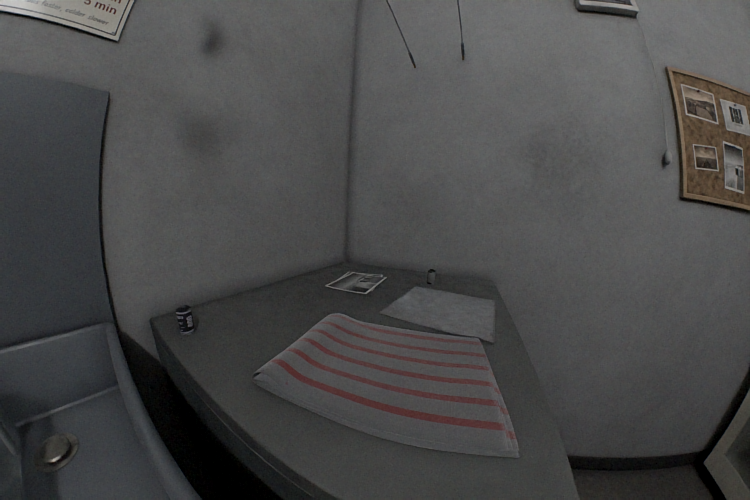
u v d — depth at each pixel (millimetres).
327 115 719
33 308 118
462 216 714
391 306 444
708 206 284
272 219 556
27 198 110
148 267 288
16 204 97
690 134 285
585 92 464
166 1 200
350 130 876
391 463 124
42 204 130
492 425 145
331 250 836
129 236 257
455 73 657
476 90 635
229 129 404
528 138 582
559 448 110
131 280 261
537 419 146
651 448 344
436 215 755
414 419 161
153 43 216
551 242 584
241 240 473
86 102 156
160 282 309
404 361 252
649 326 420
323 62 648
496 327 344
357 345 287
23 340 98
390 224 840
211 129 366
